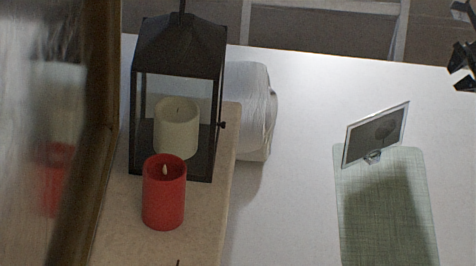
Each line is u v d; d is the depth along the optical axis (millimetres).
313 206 2883
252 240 2792
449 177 2983
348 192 2921
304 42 4472
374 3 3608
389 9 3612
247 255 2758
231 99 3041
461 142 3078
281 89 3182
